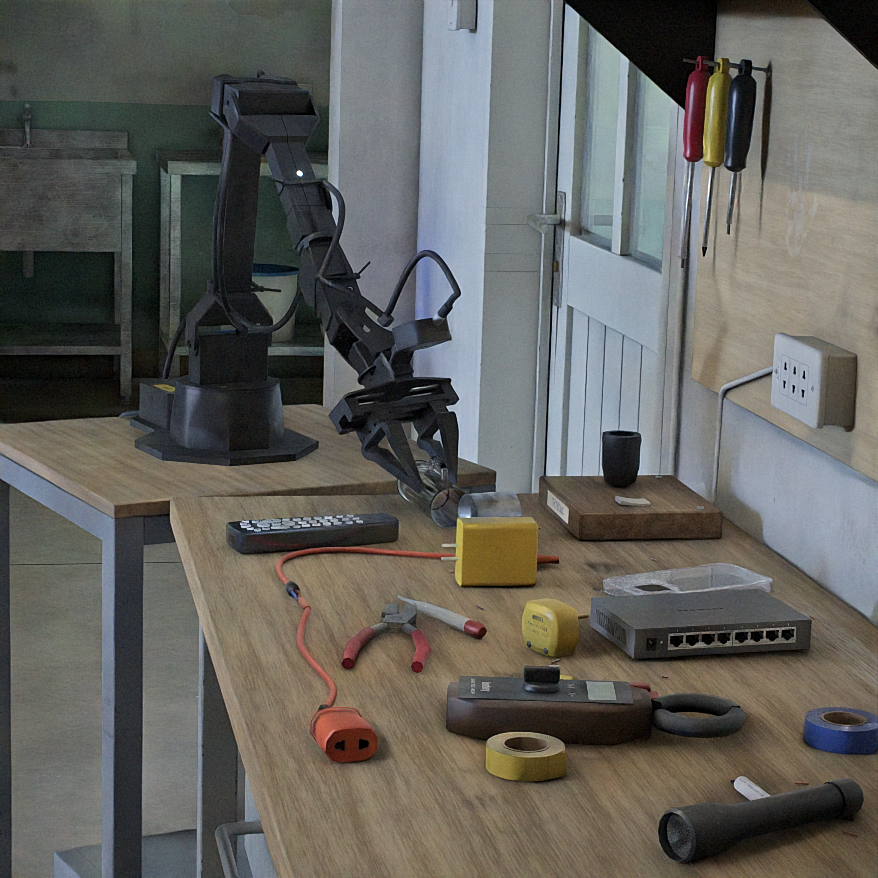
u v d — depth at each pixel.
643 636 1.784
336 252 2.377
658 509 2.216
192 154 7.524
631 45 2.298
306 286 2.392
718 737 1.607
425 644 1.780
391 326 4.154
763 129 2.166
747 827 1.387
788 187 2.097
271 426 2.602
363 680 1.718
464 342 3.700
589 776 1.516
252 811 1.745
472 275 3.632
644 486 2.324
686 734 1.577
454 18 3.587
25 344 7.278
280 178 2.418
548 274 3.547
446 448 2.296
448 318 3.833
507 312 3.560
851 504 1.992
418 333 2.234
